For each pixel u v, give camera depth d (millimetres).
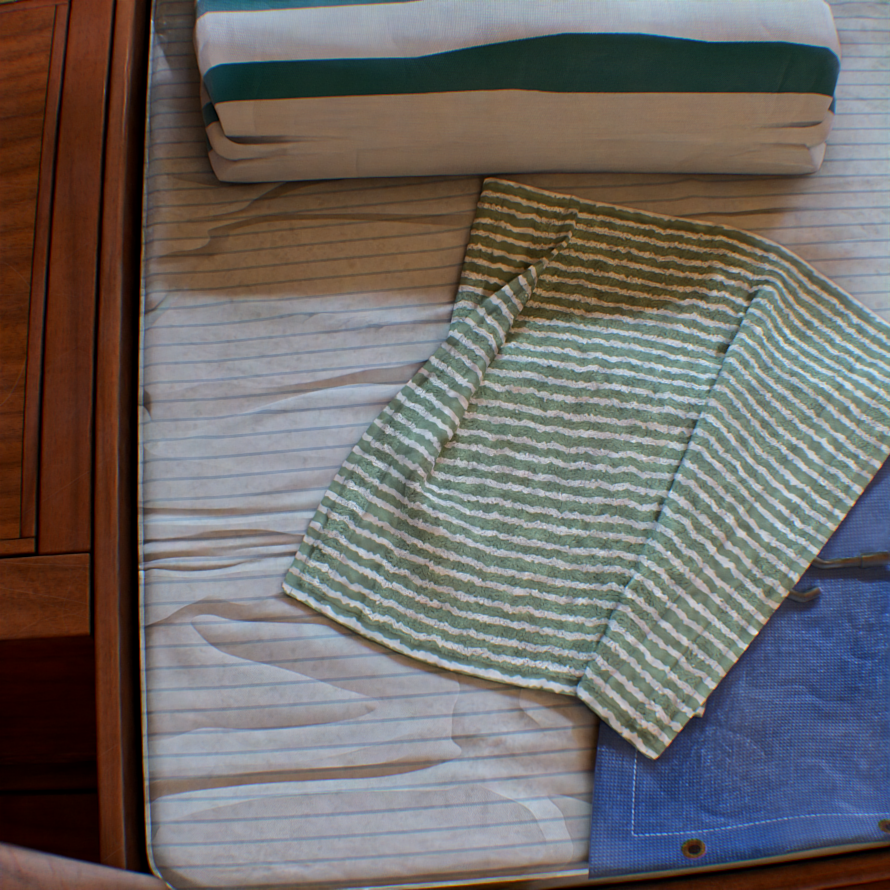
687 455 974
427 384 1019
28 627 936
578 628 955
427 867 903
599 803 906
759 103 1007
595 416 1007
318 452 1016
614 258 1064
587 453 1002
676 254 1065
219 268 1076
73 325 1022
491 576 975
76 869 643
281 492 1006
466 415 1018
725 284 1048
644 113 1018
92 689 1185
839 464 989
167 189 1100
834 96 1027
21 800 1603
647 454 991
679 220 1076
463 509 989
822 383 1007
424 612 966
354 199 1095
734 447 980
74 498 971
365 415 1026
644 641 934
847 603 958
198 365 1044
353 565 980
